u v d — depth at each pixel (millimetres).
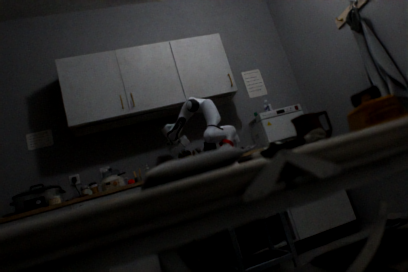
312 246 2672
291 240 2054
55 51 3145
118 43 3294
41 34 3167
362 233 2645
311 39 3154
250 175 780
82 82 2774
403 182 2478
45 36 3169
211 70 3042
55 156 2869
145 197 722
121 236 699
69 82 2753
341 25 2708
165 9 3514
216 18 3605
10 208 2685
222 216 794
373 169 910
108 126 2927
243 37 3601
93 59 2852
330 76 3010
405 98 2232
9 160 2788
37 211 2292
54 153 2874
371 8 2402
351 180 888
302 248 2652
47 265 694
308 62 3281
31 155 2834
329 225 2678
